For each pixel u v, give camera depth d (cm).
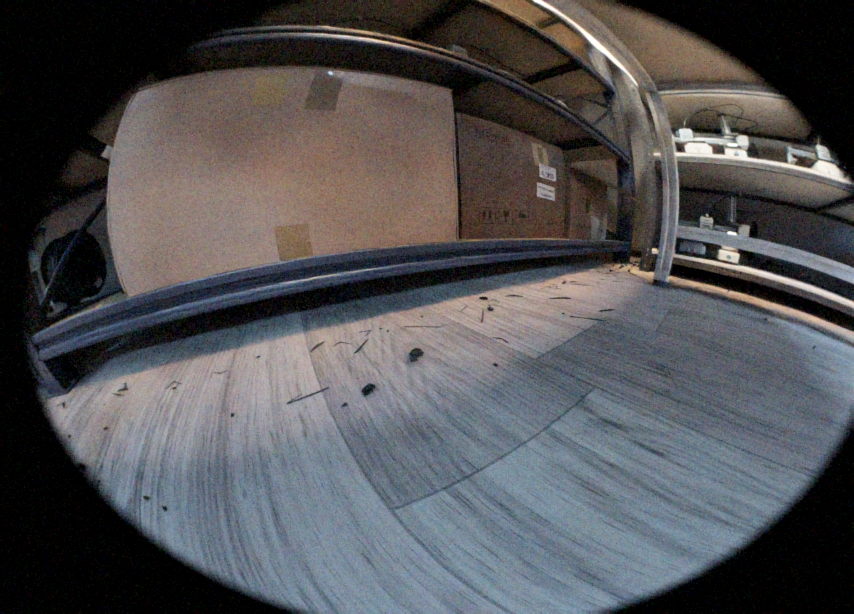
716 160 33.6
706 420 10.5
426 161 33.7
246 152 17.9
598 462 10.1
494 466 11.1
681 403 13.4
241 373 19.5
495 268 74.6
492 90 33.2
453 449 12.7
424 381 20.3
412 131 29.5
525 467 10.8
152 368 16.4
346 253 28.9
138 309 14.2
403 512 7.7
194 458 7.5
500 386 19.3
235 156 17.3
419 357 24.4
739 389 12.2
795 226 35.2
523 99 36.6
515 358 23.6
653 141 80.9
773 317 25.9
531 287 51.1
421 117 28.7
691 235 40.1
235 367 20.4
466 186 46.4
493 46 32.0
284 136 19.7
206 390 15.5
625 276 64.3
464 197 47.4
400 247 32.9
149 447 6.0
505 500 8.4
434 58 18.3
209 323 33.1
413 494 9.0
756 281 39.1
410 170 33.0
